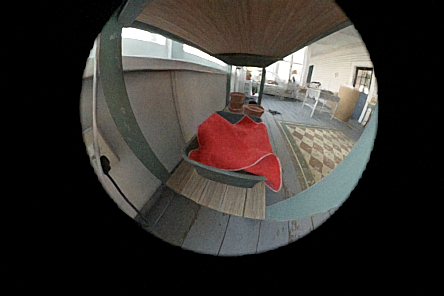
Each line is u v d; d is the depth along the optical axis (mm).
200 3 74
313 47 2143
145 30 101
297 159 463
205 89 623
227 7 87
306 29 92
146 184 175
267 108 1506
